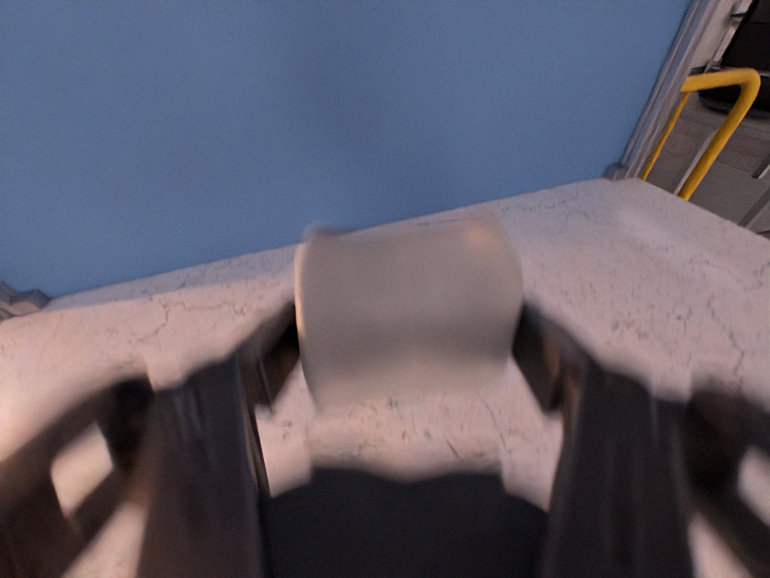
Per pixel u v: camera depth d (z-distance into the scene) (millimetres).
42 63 307
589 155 565
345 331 84
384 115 428
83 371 372
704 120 1549
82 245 445
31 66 306
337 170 466
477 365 90
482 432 274
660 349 316
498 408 288
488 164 525
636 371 59
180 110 365
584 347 76
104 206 417
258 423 301
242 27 328
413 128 451
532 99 465
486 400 295
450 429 279
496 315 85
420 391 100
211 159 411
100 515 53
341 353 84
